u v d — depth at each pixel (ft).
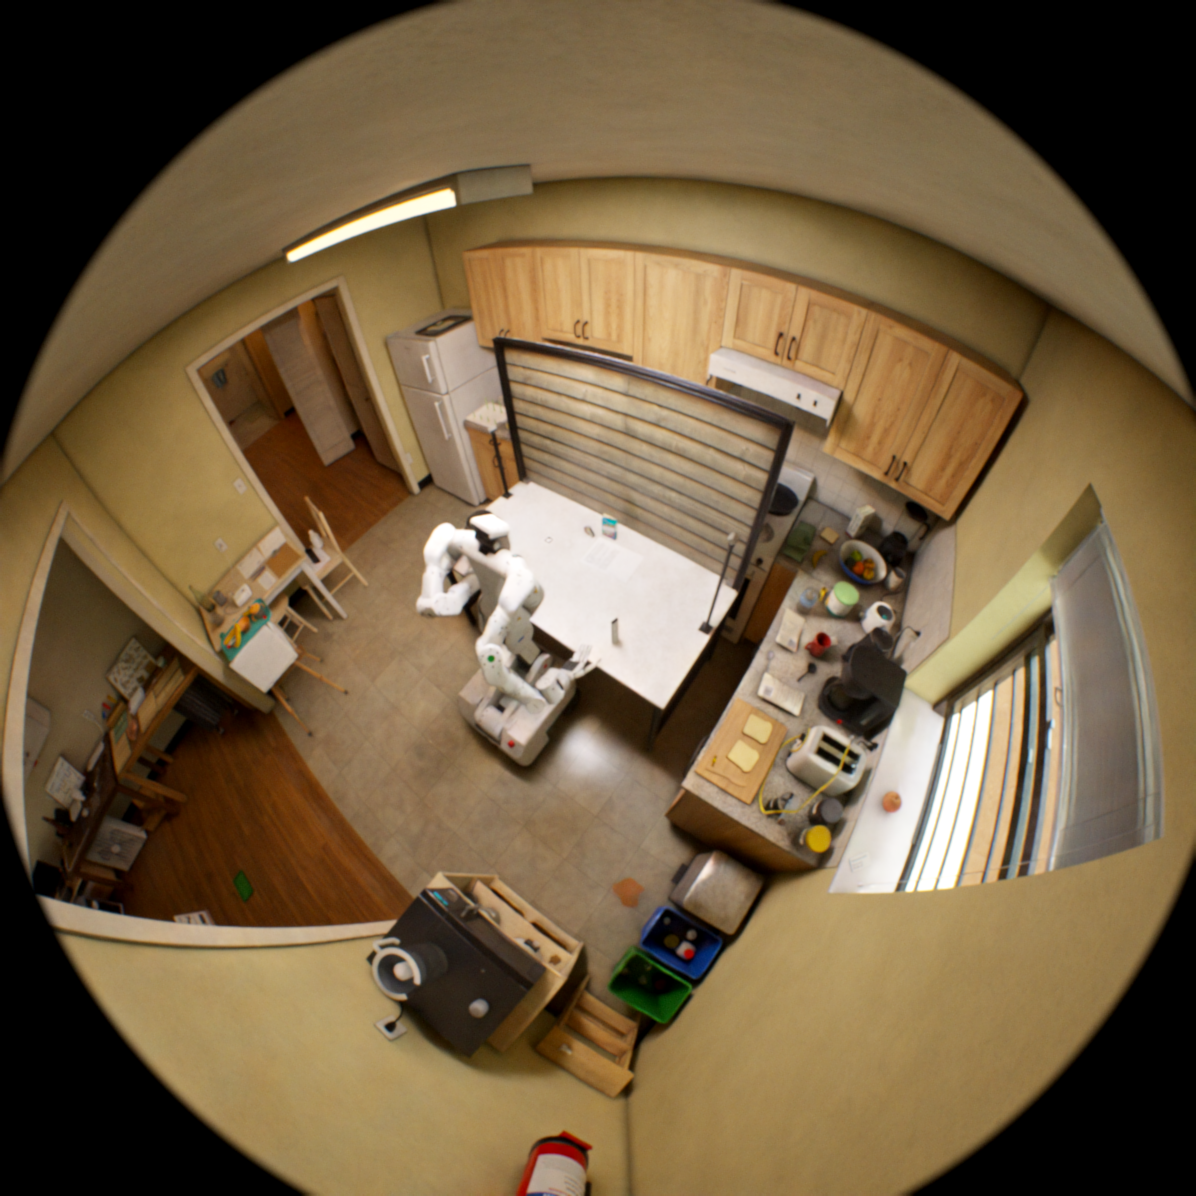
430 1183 0.950
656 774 7.815
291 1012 1.754
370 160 0.616
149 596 4.757
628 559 7.449
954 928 1.579
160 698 5.876
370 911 6.208
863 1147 0.771
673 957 5.508
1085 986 0.476
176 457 5.433
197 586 7.179
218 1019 1.111
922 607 5.278
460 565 7.480
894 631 5.944
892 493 6.365
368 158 0.585
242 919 5.603
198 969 1.321
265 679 6.710
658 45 0.194
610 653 6.441
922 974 1.553
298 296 5.942
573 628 6.695
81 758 4.563
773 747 5.009
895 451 4.967
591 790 7.673
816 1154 0.942
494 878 6.534
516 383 6.715
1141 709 1.017
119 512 4.588
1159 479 0.900
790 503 7.447
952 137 0.199
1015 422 3.470
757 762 4.916
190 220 0.309
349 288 6.882
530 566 7.412
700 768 4.912
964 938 1.439
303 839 6.851
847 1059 1.505
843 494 7.109
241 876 6.147
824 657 5.738
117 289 0.328
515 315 7.287
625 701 8.655
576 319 6.627
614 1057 4.637
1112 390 1.356
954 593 4.260
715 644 8.500
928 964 1.570
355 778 7.684
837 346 4.474
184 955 1.302
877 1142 0.740
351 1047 1.889
